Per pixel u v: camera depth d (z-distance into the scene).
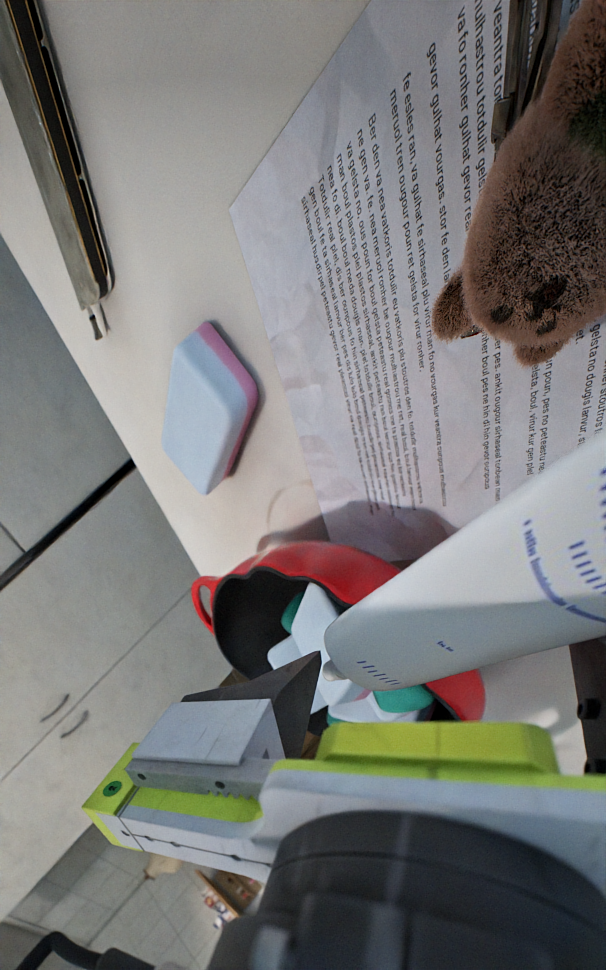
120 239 0.240
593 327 0.144
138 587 1.440
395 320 0.181
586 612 0.082
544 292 0.117
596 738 0.092
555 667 0.260
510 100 0.114
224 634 0.415
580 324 0.124
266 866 0.089
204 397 0.251
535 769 0.051
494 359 0.168
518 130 0.105
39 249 0.286
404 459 0.224
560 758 0.319
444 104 0.131
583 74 0.091
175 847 0.105
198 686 1.757
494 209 0.112
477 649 0.102
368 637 0.113
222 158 0.179
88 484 1.281
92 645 1.420
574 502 0.065
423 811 0.054
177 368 0.248
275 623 0.414
